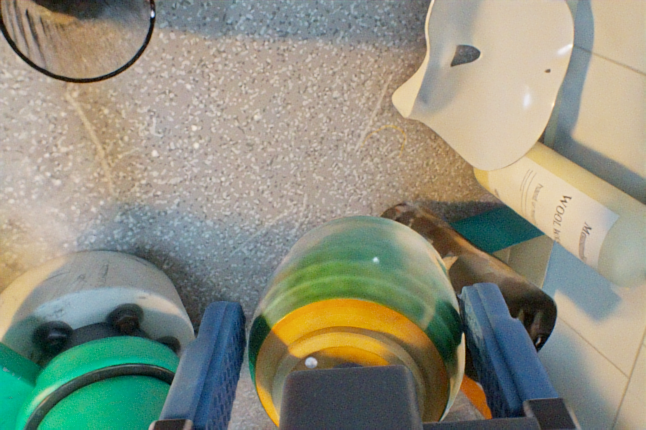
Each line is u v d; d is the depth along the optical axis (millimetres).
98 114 395
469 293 187
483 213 610
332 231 215
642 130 496
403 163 532
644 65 475
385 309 177
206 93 419
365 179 523
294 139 470
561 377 711
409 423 106
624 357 603
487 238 577
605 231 445
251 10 403
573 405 707
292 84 445
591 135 547
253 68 425
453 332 187
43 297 402
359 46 452
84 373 369
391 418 107
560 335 686
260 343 188
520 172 512
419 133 522
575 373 684
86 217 429
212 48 405
